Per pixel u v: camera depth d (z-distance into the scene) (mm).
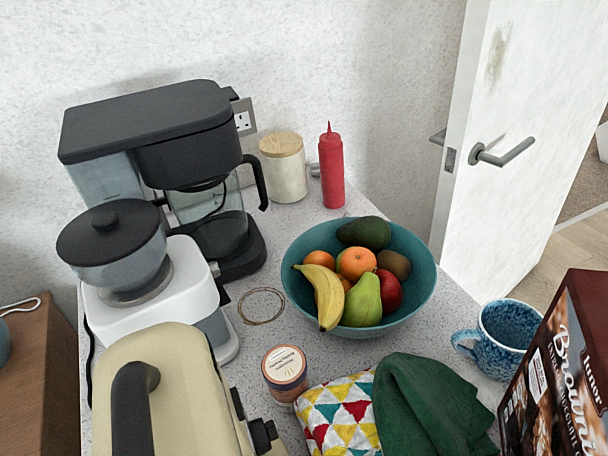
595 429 285
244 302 724
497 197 1091
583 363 311
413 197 1331
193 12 743
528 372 429
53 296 959
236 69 837
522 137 1004
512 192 1155
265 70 865
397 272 660
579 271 348
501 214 1183
